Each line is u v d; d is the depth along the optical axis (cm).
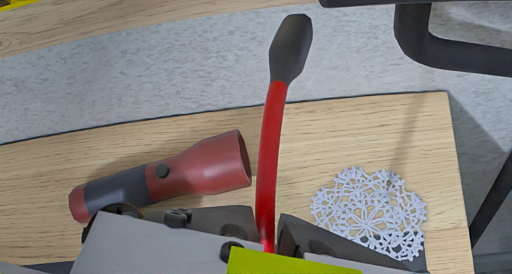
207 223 16.2
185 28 44.8
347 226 54.9
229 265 11.8
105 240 12.7
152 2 38.2
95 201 50.5
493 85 60.8
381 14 47.3
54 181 54.2
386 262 17.2
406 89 59.7
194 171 50.9
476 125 69.6
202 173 50.9
